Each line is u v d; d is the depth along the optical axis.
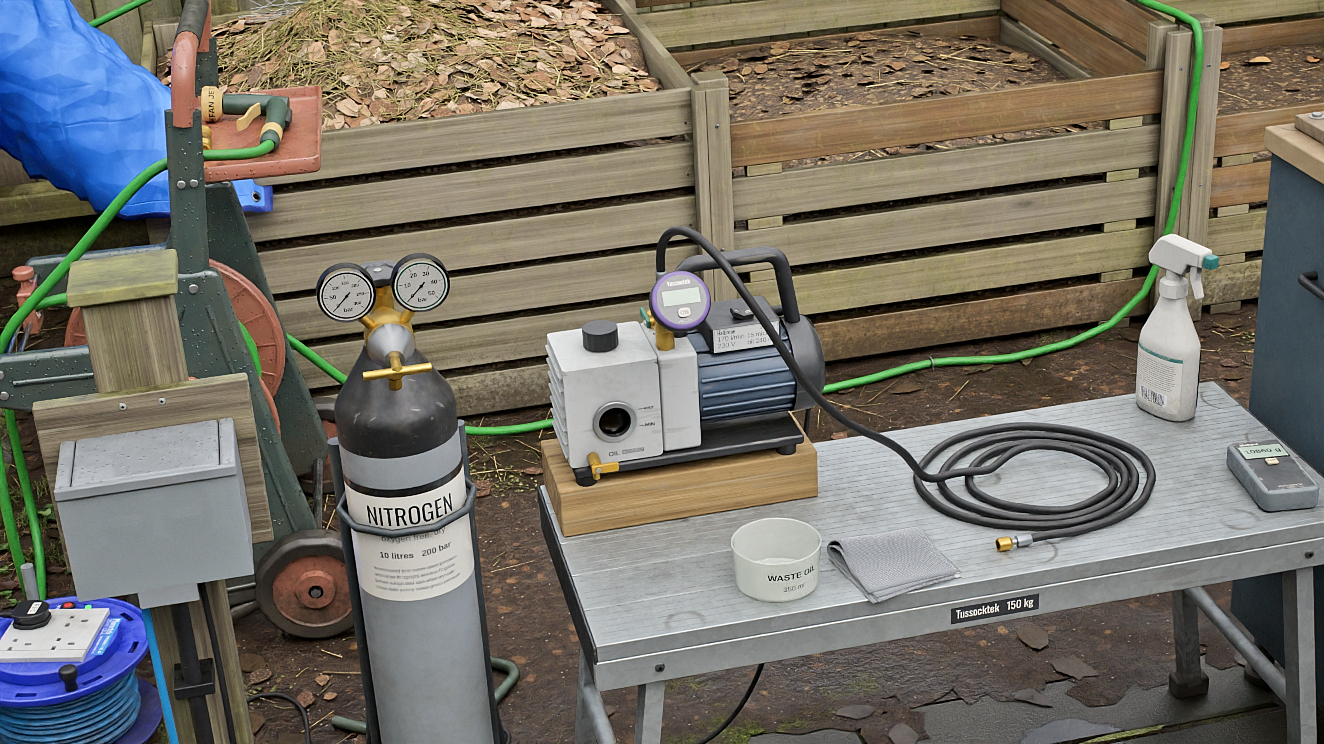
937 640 3.001
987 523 2.327
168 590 1.965
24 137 3.373
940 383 3.813
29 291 3.100
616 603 2.221
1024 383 3.793
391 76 3.672
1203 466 2.439
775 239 3.735
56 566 3.348
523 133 3.538
